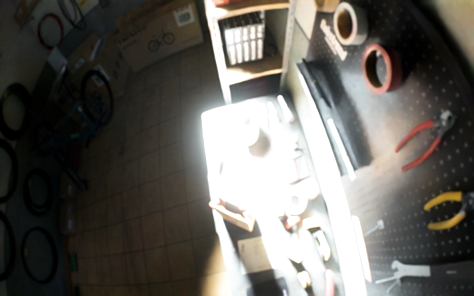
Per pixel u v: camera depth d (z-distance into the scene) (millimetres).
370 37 339
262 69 1052
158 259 1672
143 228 1771
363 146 503
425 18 158
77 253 1643
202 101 2221
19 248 641
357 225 608
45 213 1234
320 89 655
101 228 1765
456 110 153
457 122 156
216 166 1006
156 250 1701
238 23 863
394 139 357
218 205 747
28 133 1025
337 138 579
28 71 853
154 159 2012
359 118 494
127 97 2369
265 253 863
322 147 856
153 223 1787
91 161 2068
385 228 438
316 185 881
